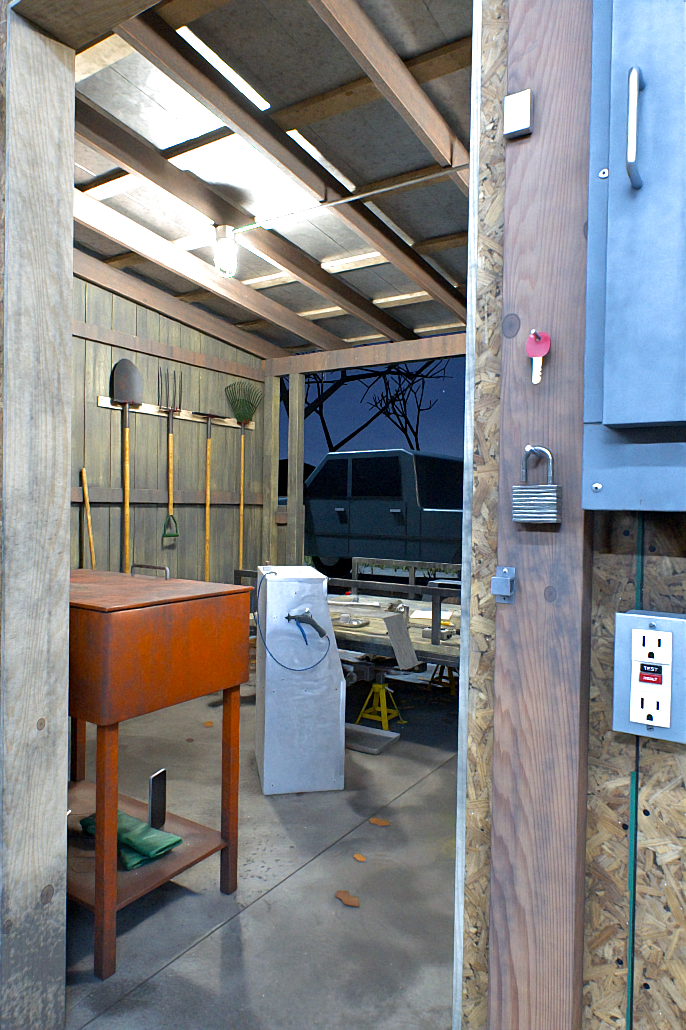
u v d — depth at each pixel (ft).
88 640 5.099
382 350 16.124
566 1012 2.217
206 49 7.799
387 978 5.223
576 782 2.197
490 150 2.488
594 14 1.982
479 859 2.523
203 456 16.481
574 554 2.196
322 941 5.651
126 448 14.273
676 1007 2.159
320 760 8.586
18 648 4.334
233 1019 4.782
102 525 14.102
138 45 7.071
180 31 7.556
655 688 2.022
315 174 9.645
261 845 7.218
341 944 5.617
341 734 8.630
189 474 16.111
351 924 5.887
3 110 4.235
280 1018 4.800
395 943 5.642
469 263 2.535
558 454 2.223
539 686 2.261
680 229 1.765
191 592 5.896
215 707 12.033
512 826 2.314
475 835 2.531
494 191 2.480
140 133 9.478
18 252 4.272
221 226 10.799
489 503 2.495
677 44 1.767
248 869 6.741
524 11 2.279
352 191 10.491
